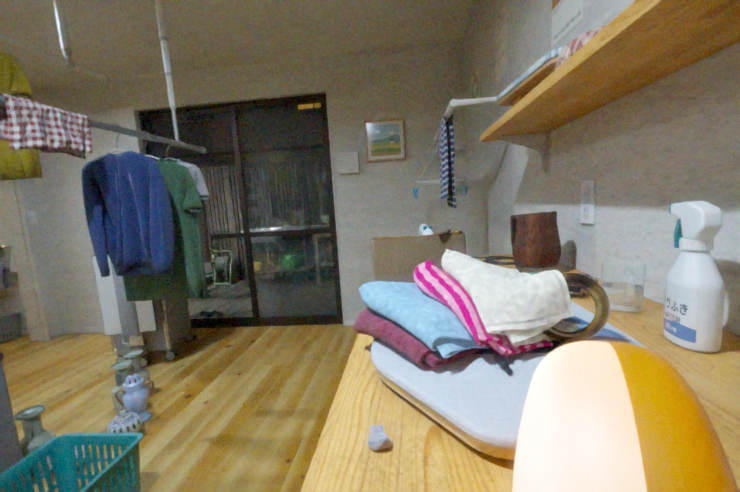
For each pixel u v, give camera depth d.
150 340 2.636
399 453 0.334
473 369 0.419
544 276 0.459
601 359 0.166
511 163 1.660
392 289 0.548
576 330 0.512
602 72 0.618
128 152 1.438
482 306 0.450
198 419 1.885
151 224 1.456
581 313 0.584
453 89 2.835
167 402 2.075
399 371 0.426
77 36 2.339
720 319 0.481
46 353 2.975
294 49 2.736
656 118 0.699
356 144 2.965
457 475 0.304
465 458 0.323
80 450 1.362
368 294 0.529
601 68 0.597
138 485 1.324
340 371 2.324
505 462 0.315
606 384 0.150
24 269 3.200
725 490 0.115
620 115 0.814
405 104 2.885
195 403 2.045
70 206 3.279
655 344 0.528
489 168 2.095
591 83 0.679
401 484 0.298
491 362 0.434
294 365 2.455
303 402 1.985
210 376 2.370
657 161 0.702
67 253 3.349
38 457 1.282
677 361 0.474
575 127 1.028
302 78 2.930
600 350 0.175
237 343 2.928
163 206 1.460
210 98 3.023
